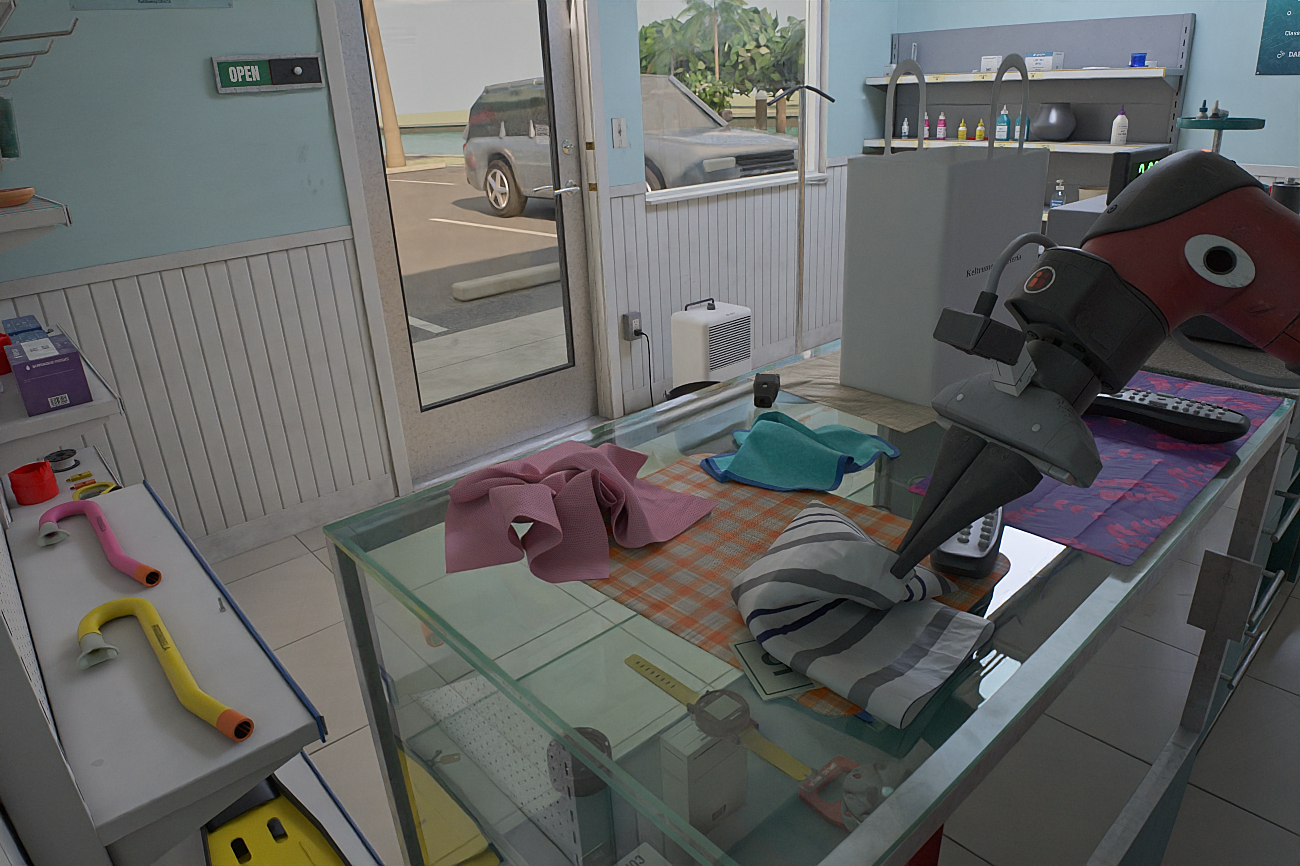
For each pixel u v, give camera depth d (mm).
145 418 2392
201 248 2372
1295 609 2102
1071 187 3827
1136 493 782
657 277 3619
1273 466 1004
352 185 2618
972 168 938
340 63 2491
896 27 4297
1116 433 916
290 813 1412
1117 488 794
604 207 3313
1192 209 527
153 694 970
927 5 4136
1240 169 531
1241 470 840
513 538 719
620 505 754
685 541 744
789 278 4228
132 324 2305
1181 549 731
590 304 3505
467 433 3259
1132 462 846
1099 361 542
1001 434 558
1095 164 3715
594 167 3243
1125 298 532
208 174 2338
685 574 693
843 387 1102
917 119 4314
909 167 945
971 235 975
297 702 949
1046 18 3727
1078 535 716
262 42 2338
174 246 2327
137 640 1075
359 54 2604
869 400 1052
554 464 822
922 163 931
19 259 2081
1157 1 3367
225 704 949
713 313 3409
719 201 3752
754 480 843
